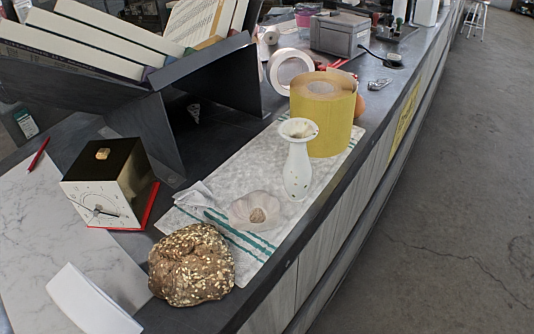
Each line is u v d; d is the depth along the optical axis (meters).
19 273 0.332
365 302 1.196
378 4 1.485
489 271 1.198
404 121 0.923
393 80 0.709
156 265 0.314
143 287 0.325
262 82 0.730
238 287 0.326
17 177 0.506
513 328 0.951
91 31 0.317
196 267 0.310
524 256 1.213
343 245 0.751
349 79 0.481
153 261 0.323
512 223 1.389
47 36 0.278
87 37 0.315
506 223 1.397
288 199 0.422
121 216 0.374
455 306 1.102
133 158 0.382
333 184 0.444
